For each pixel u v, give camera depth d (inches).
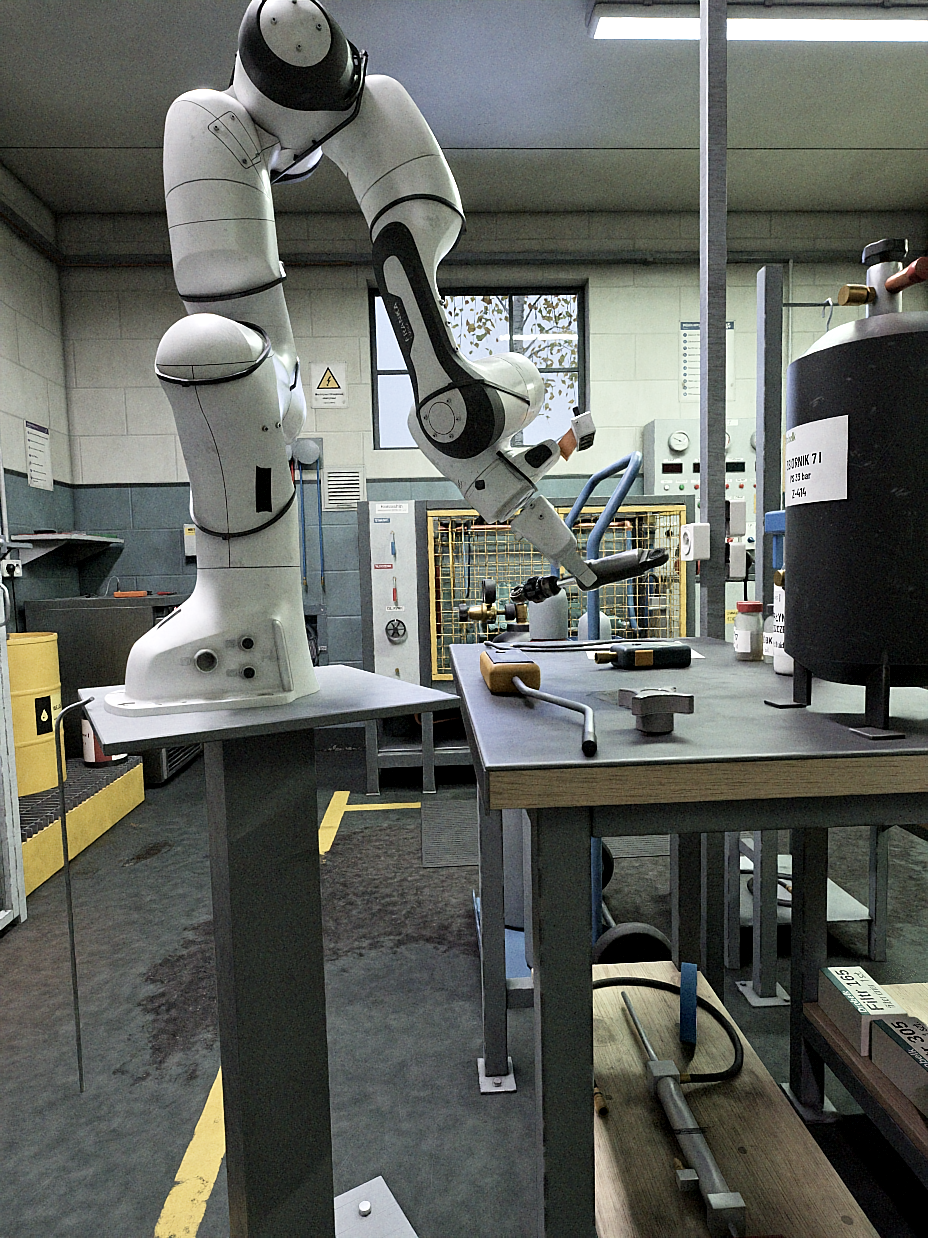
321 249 153.54
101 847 107.40
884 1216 44.04
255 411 28.42
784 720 27.07
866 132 128.95
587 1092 24.61
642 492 160.78
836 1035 48.70
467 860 98.79
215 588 30.13
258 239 29.91
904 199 153.47
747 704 30.26
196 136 28.86
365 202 32.64
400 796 127.96
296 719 26.80
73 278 151.59
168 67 107.96
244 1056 31.32
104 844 108.58
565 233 155.70
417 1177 47.72
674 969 57.10
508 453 36.31
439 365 31.25
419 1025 63.61
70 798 106.30
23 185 138.82
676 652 41.30
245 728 25.87
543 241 155.61
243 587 30.11
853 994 48.57
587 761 22.15
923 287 160.29
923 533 23.73
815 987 52.32
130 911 86.65
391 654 127.65
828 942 75.65
